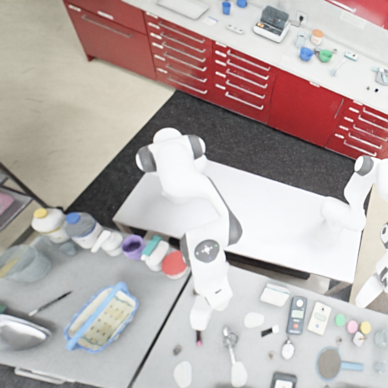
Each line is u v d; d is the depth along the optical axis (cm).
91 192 211.8
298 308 139.6
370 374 137.5
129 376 111.7
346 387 131.7
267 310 137.1
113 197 214.9
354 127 256.9
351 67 252.5
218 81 252.5
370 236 268.9
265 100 258.7
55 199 202.2
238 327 129.9
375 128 258.4
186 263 90.3
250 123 289.9
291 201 187.8
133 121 250.5
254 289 139.8
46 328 111.0
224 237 96.3
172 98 275.2
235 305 133.8
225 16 232.6
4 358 103.6
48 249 123.3
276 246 169.8
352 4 201.3
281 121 275.8
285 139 294.0
